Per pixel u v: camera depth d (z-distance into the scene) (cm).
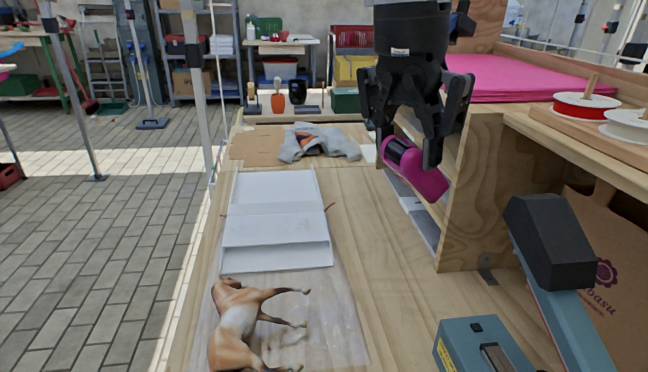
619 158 36.9
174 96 405.3
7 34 340.7
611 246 47.3
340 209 84.4
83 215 215.7
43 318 148.1
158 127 346.8
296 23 427.8
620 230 46.0
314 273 65.2
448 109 34.5
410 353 50.9
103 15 400.6
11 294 159.7
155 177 259.8
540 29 466.5
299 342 52.3
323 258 67.8
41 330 143.0
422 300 59.8
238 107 415.9
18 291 161.3
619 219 46.0
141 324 146.0
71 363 130.6
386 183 96.2
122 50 420.6
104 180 253.2
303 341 52.5
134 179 256.6
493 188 58.0
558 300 30.6
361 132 130.5
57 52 216.1
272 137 124.0
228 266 65.4
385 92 39.2
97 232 200.5
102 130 343.3
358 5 427.5
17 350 135.2
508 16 424.0
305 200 86.3
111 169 270.1
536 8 453.6
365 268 66.6
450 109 34.4
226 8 372.1
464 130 53.3
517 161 56.1
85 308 153.0
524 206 32.6
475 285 63.0
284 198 87.0
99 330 143.2
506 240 63.8
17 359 132.0
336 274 65.1
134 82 407.2
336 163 106.8
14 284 164.9
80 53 415.4
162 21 408.6
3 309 152.3
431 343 52.4
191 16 118.5
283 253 68.9
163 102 424.6
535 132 45.6
